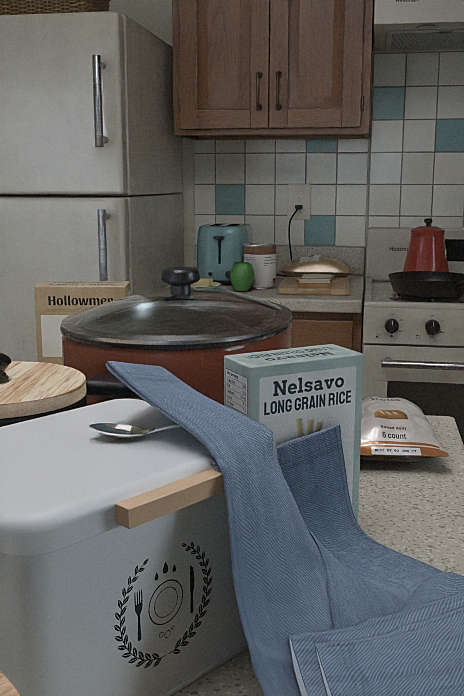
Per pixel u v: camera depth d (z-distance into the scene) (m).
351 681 0.466
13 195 2.416
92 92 2.125
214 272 2.537
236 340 0.766
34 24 2.115
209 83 2.485
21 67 2.144
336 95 2.433
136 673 0.488
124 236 2.199
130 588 0.475
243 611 0.477
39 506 0.431
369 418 0.949
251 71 2.455
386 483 0.874
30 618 0.431
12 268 2.264
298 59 2.427
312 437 0.684
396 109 2.708
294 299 2.265
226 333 0.769
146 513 0.451
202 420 0.524
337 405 0.703
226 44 2.453
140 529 0.474
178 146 2.768
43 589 0.430
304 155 2.789
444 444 1.005
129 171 2.221
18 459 0.503
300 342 2.315
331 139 2.763
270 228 2.860
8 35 2.132
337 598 0.542
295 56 2.429
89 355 0.771
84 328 0.791
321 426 0.699
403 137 2.723
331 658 0.483
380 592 0.606
